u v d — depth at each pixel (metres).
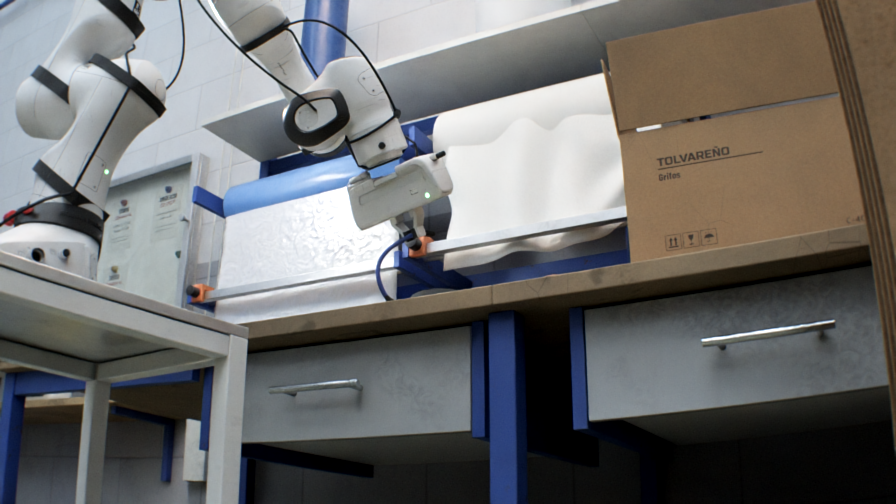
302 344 1.342
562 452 1.400
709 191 1.154
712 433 1.347
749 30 1.170
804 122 1.121
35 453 2.887
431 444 1.421
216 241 2.736
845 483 1.599
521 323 1.156
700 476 1.763
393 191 1.346
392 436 1.207
